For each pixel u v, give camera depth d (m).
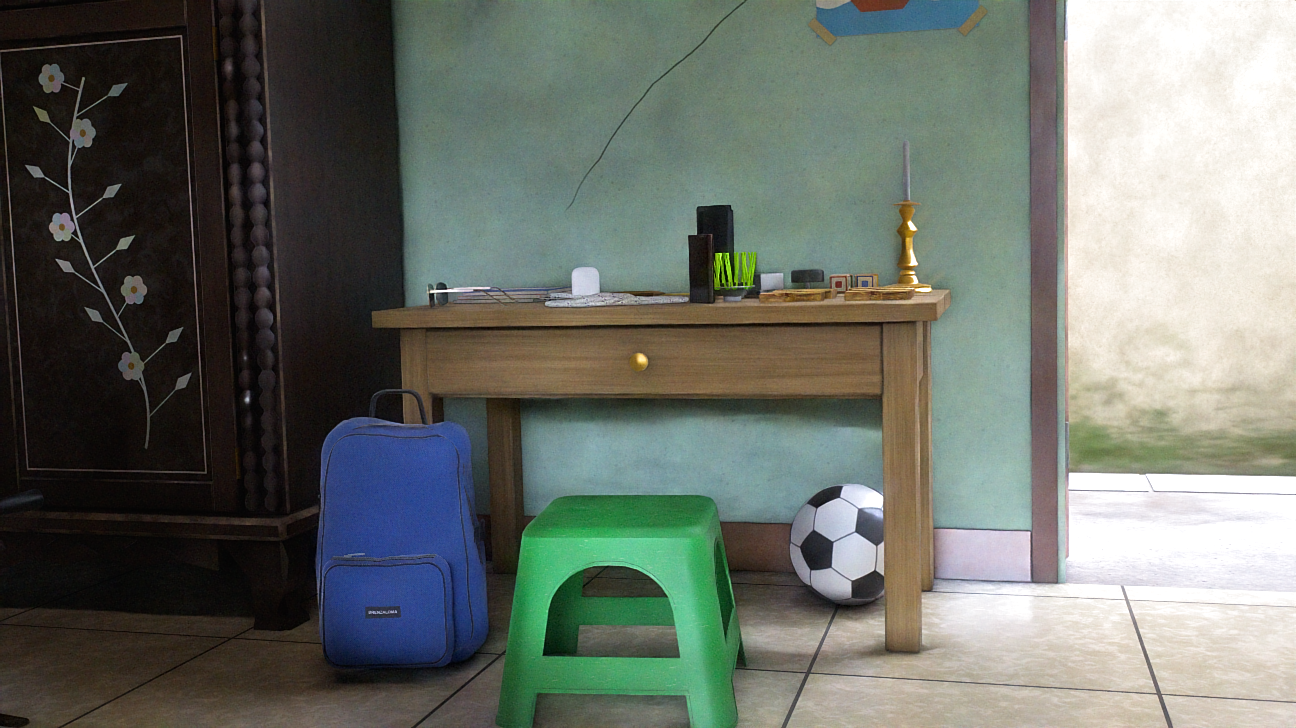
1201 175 3.422
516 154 2.663
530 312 2.141
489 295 2.234
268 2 2.240
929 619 2.234
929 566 2.408
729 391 2.090
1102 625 2.171
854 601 2.287
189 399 2.326
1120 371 3.518
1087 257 3.516
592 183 2.624
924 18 2.421
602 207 2.623
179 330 2.320
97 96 2.324
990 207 2.420
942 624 2.203
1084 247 3.516
